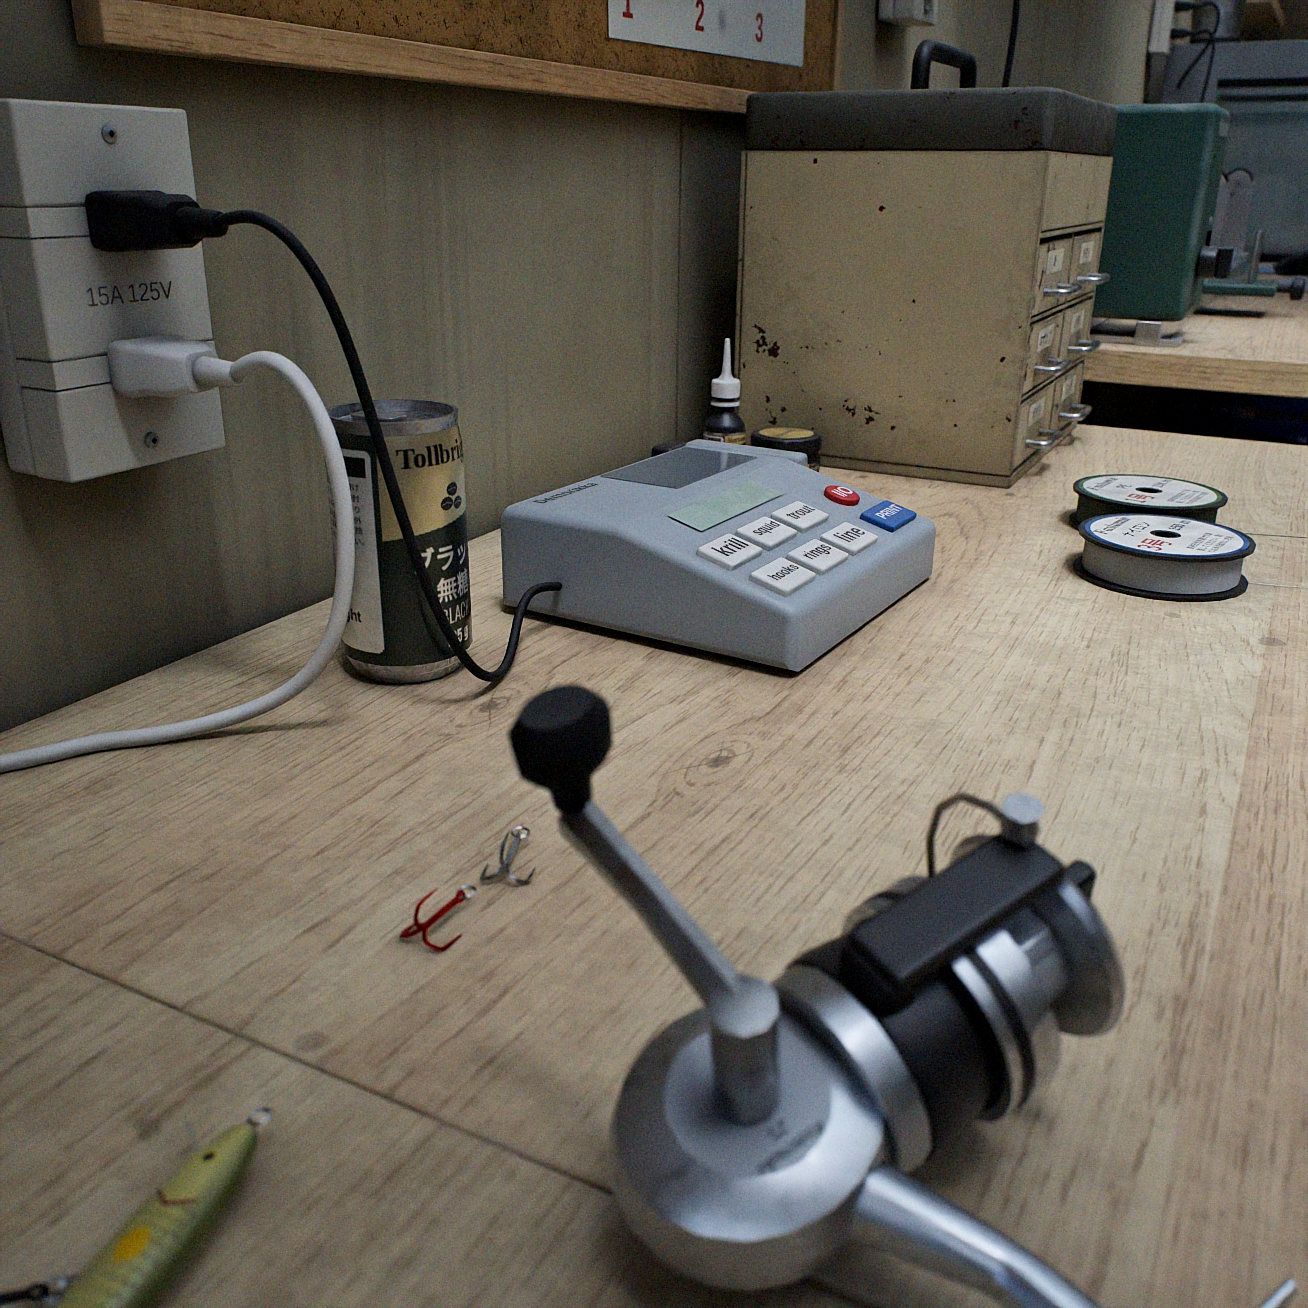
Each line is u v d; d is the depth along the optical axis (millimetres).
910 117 758
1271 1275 229
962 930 222
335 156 549
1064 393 922
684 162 836
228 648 524
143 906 340
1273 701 481
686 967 206
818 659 518
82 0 419
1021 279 758
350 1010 299
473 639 537
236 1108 267
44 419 414
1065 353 898
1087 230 947
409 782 411
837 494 603
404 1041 289
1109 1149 259
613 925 334
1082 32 1881
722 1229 205
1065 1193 247
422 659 481
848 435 843
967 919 223
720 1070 206
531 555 547
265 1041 289
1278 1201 246
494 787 408
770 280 834
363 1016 297
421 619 476
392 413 474
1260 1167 254
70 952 320
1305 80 1952
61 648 469
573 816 230
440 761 425
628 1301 223
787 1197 206
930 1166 254
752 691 486
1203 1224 240
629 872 219
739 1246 204
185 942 325
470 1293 224
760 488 593
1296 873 362
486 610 572
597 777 415
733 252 930
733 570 505
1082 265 895
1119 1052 287
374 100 564
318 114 536
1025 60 1604
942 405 806
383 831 380
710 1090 220
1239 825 389
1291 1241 237
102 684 489
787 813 393
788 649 492
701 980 204
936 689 489
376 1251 232
